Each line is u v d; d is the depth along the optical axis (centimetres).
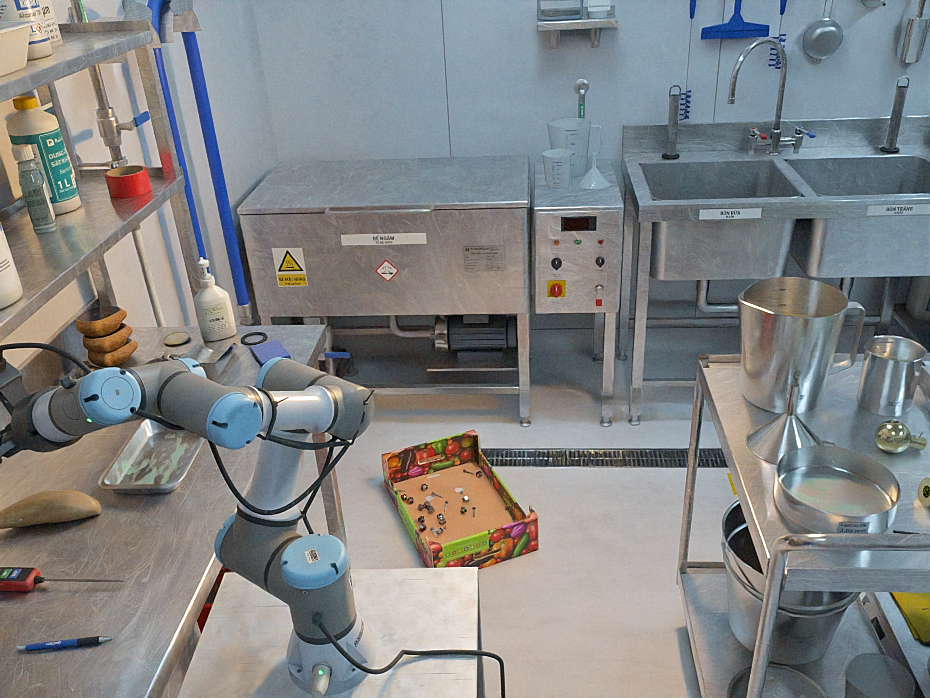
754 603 189.1
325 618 111.5
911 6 297.9
